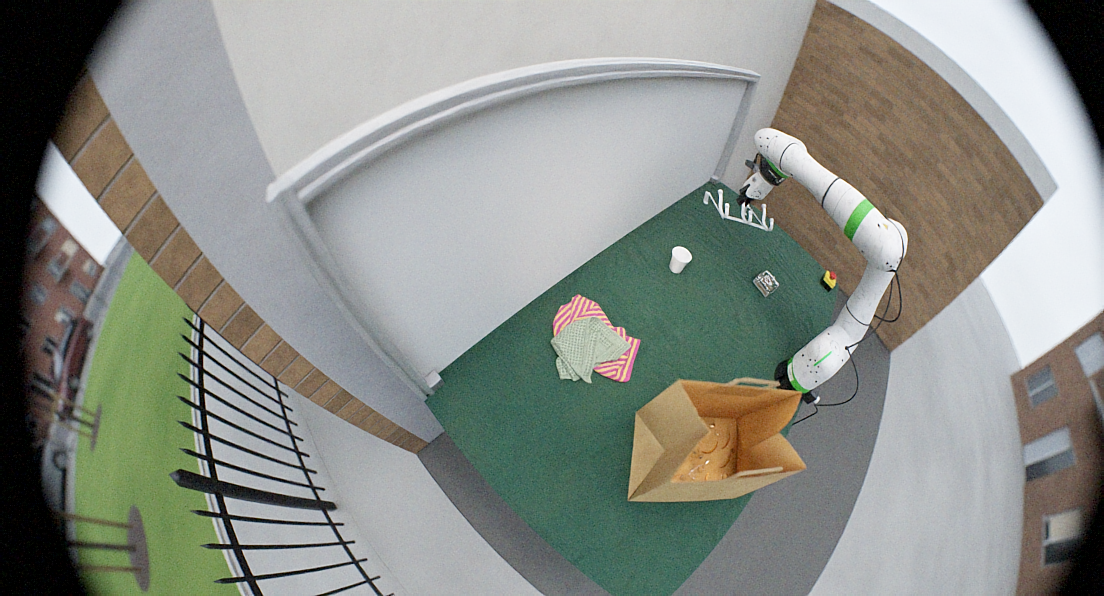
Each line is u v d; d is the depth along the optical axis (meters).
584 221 0.877
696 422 0.546
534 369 0.870
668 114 0.753
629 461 0.764
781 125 1.884
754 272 1.133
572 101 0.507
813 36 1.018
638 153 0.810
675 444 0.634
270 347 0.445
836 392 1.759
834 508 1.309
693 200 1.319
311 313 0.512
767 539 1.259
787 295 1.097
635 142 0.758
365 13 0.192
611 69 0.456
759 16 0.702
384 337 0.527
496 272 0.745
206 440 0.451
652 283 1.048
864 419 1.646
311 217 0.288
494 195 0.564
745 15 0.665
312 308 0.508
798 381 0.797
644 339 0.942
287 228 0.246
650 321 0.974
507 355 0.883
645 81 0.581
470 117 0.393
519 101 0.430
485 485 1.387
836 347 0.686
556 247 0.868
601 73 0.449
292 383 0.550
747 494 0.717
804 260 1.231
